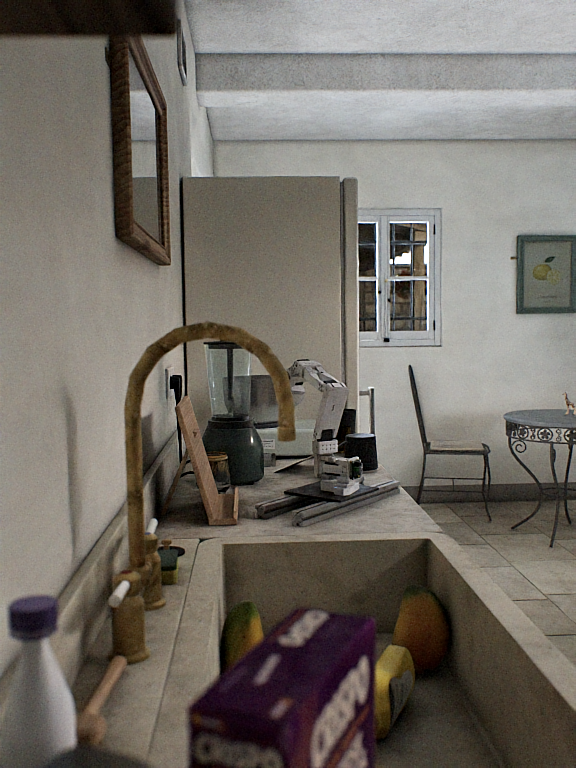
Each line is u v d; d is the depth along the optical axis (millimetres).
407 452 5601
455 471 5629
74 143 1054
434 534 1517
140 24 405
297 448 2381
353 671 496
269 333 2726
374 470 2155
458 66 3692
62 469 954
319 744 437
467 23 3317
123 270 1445
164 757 747
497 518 5173
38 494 845
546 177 5482
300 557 1485
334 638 506
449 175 5449
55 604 541
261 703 420
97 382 1181
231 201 2682
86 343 1107
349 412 2613
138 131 1592
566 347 5591
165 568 1239
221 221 2686
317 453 1775
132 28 411
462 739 1125
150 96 1784
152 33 418
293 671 459
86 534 1084
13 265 771
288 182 2686
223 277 2702
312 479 2071
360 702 509
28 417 813
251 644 1249
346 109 4622
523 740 981
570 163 5482
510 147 5452
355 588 1494
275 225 2696
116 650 960
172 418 2287
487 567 4144
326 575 1489
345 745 481
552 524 4999
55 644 821
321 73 3665
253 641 1252
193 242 2688
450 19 3270
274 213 2692
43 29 410
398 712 1164
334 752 461
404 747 1107
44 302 885
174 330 1029
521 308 5531
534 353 5584
